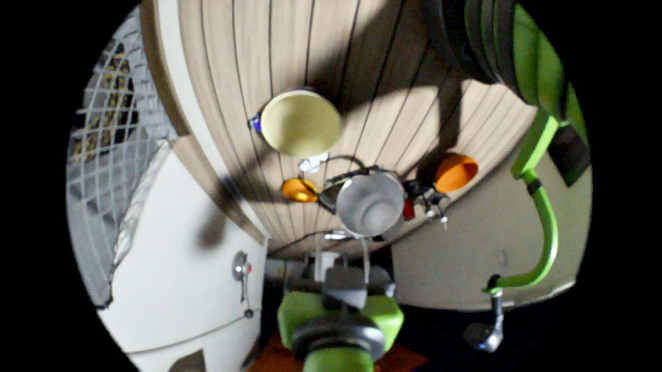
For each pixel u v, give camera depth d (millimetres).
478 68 99
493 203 323
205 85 170
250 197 475
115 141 59
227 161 329
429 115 222
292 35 132
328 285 97
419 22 101
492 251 292
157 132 120
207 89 177
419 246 704
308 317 85
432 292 516
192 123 221
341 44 145
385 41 135
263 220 647
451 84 165
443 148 281
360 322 73
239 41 127
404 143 282
